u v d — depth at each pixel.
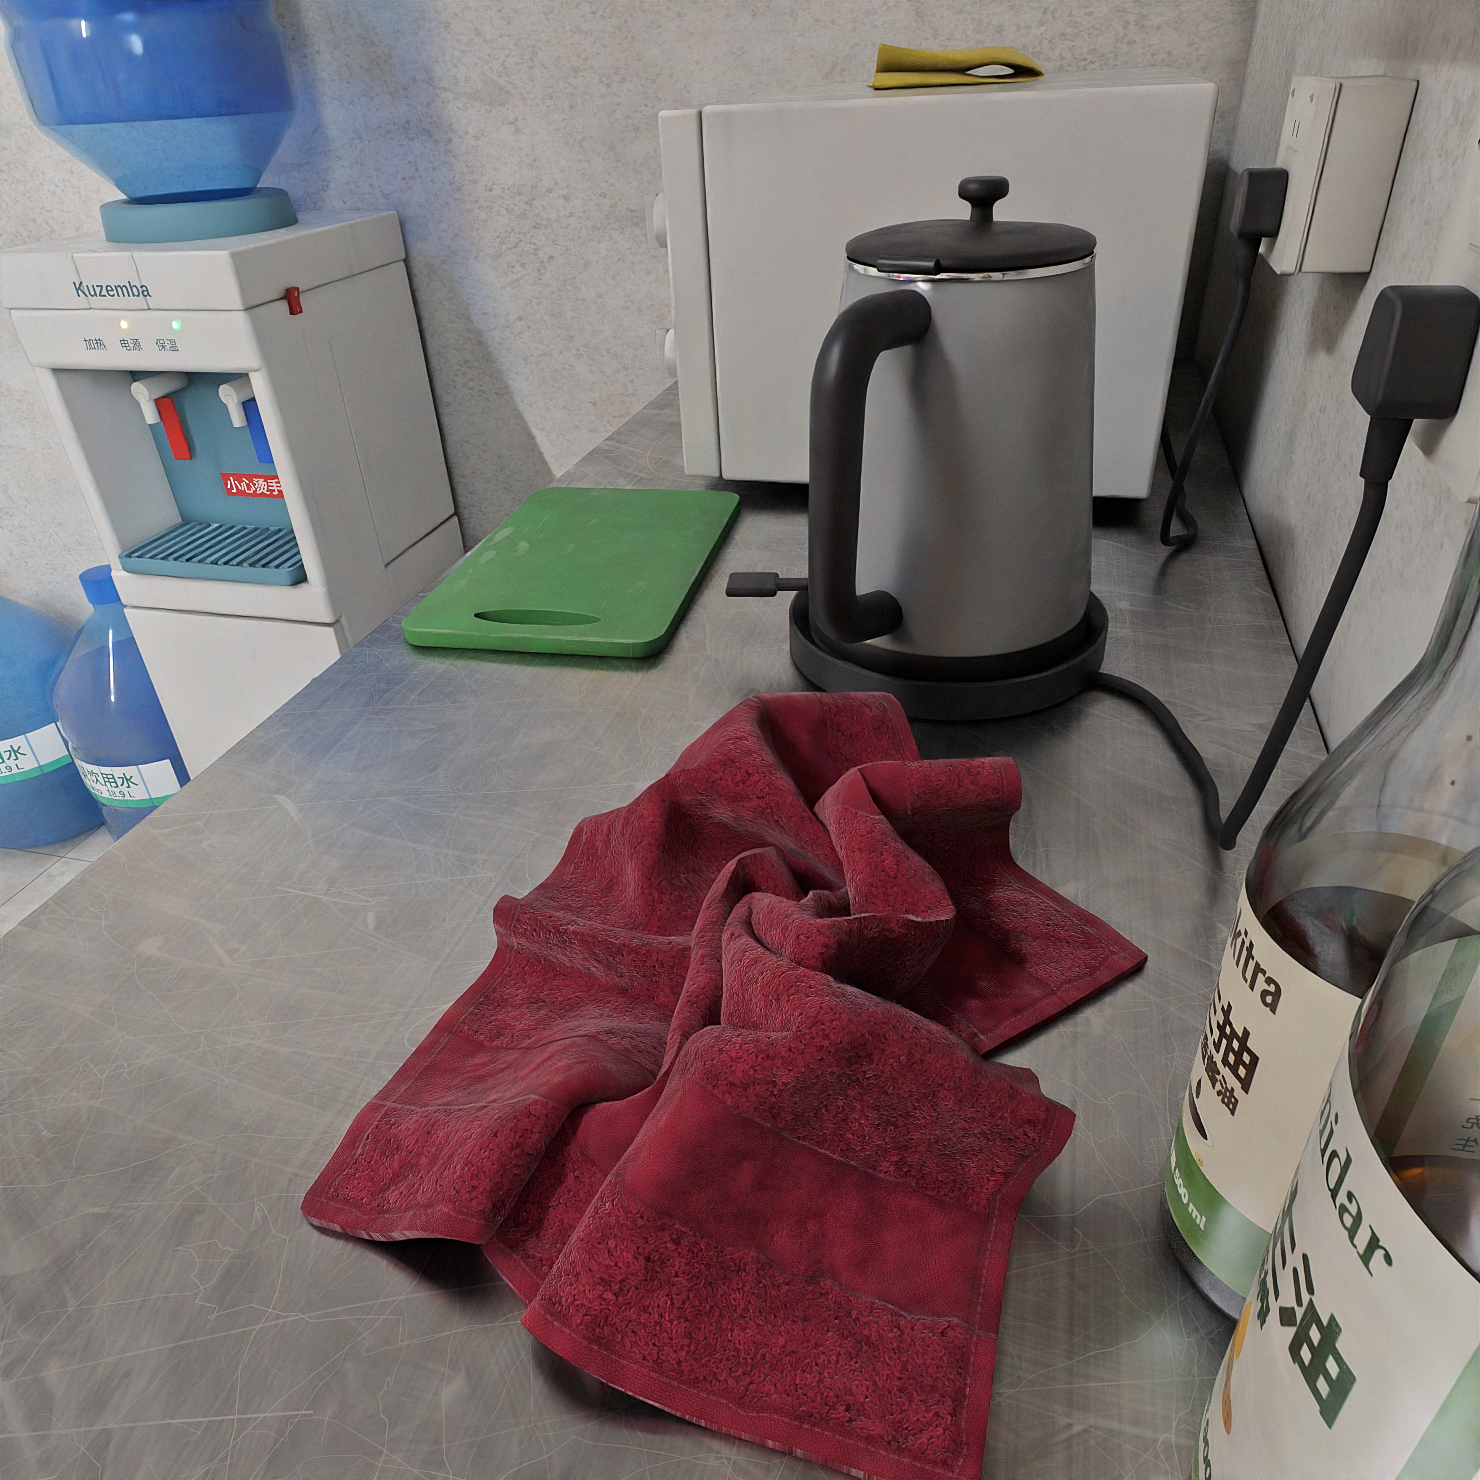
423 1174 0.323
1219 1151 0.268
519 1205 0.320
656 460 0.941
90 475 1.252
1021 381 0.484
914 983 0.373
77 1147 0.355
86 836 1.870
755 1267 0.296
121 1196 0.338
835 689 0.575
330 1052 0.384
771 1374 0.279
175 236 1.123
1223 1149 0.266
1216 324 1.051
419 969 0.418
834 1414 0.270
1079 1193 0.324
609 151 1.244
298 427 1.170
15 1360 0.296
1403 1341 0.133
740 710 0.469
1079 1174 0.329
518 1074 0.353
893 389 0.497
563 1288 0.285
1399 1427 0.137
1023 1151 0.314
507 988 0.401
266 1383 0.287
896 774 0.395
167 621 1.335
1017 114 0.665
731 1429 0.269
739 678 0.603
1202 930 0.416
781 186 0.722
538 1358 0.290
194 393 1.281
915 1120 0.311
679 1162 0.295
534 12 1.187
